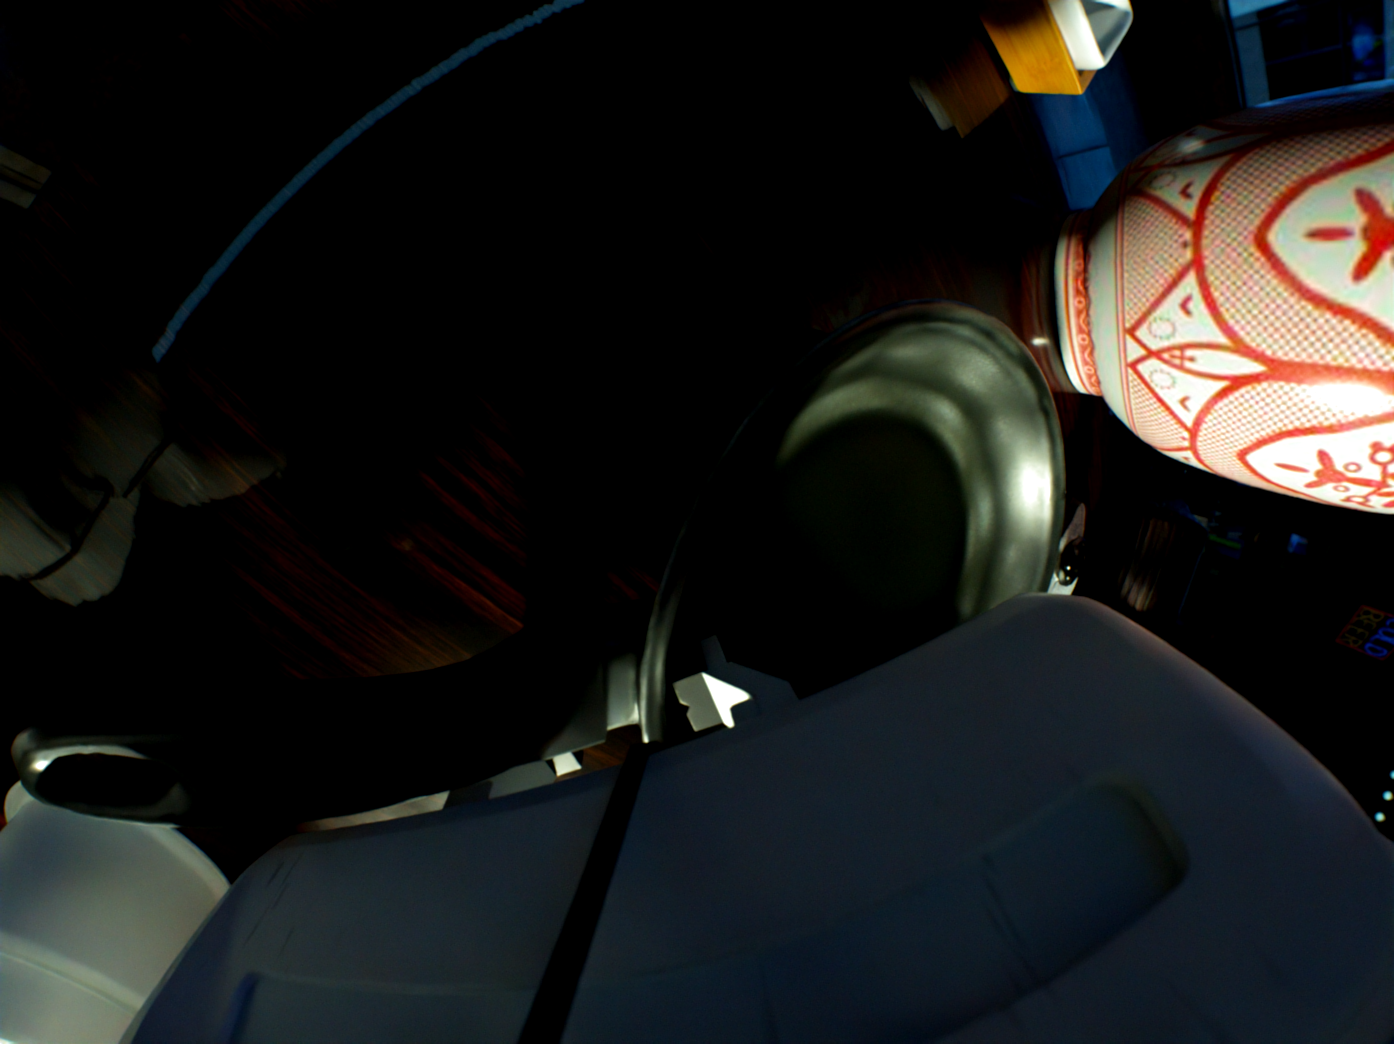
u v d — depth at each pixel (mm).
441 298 84
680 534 85
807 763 57
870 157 109
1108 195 117
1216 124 61
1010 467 156
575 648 88
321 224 66
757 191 102
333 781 62
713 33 78
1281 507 1264
